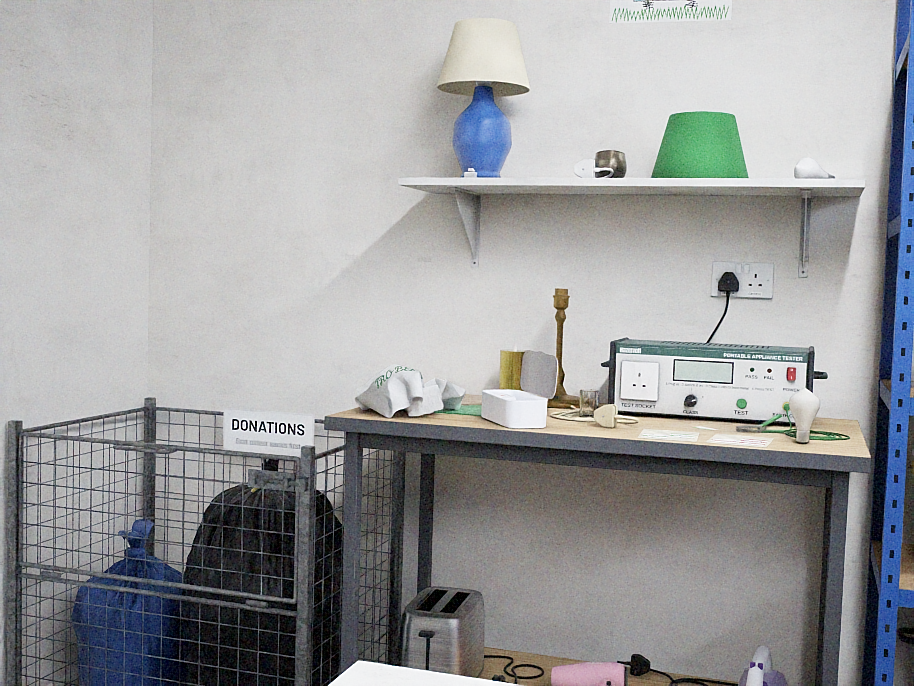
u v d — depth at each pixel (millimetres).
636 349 2441
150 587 2683
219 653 2491
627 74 2662
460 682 1082
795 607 2596
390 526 2913
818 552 2574
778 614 2609
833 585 2026
